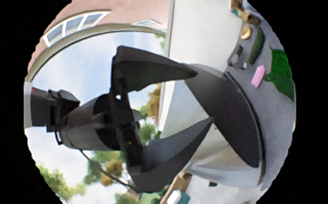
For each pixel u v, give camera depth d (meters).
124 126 0.055
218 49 0.261
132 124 0.056
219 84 0.152
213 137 0.079
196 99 0.102
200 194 0.435
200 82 0.139
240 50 0.112
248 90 0.123
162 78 0.070
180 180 0.998
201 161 0.129
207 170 0.158
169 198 0.670
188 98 0.122
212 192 0.309
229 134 0.064
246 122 0.074
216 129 0.072
